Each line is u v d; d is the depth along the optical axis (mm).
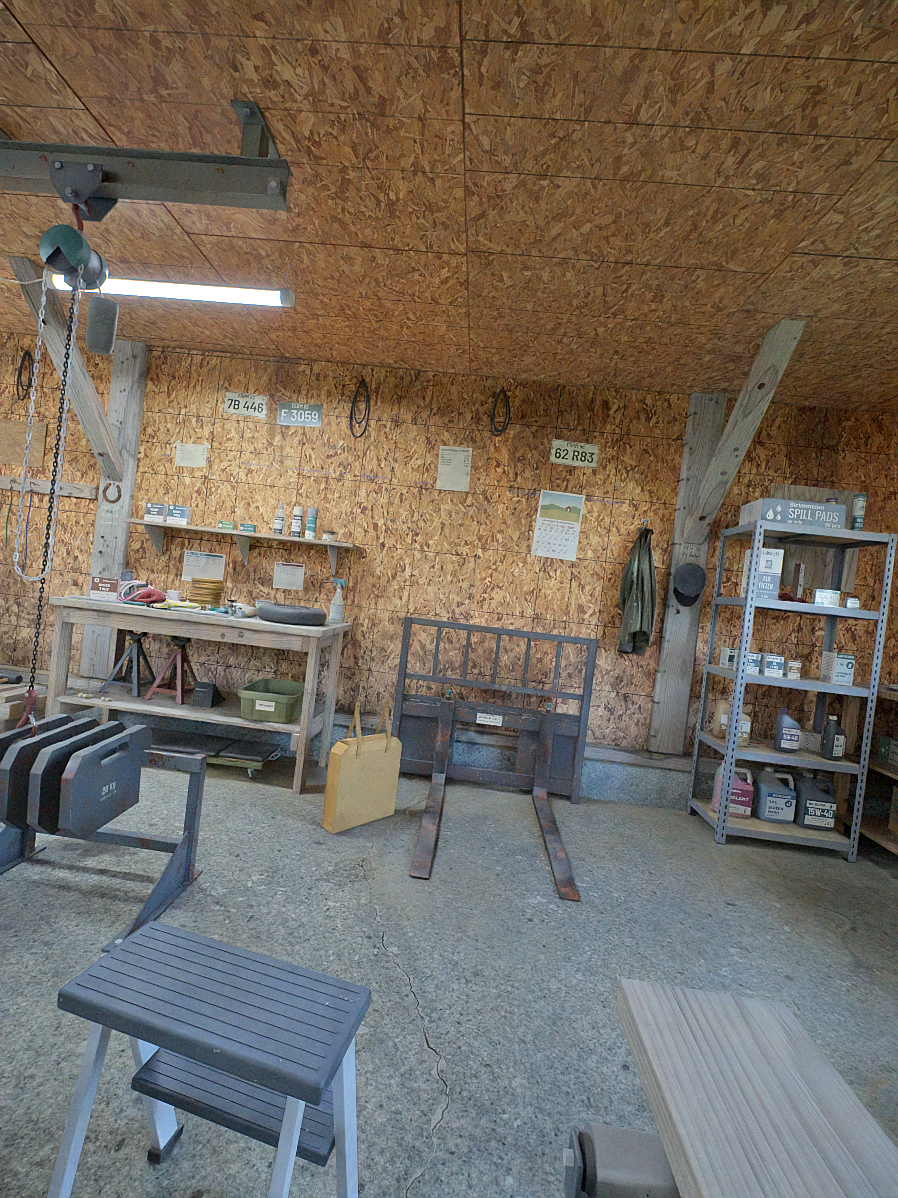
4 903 1653
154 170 1690
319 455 3391
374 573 3374
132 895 1765
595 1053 1352
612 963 1706
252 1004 776
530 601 3314
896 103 1359
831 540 2985
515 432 3313
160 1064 920
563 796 3157
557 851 2375
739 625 3235
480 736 3257
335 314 2774
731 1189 378
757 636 3229
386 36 1342
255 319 2933
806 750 2915
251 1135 836
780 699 3223
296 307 2749
